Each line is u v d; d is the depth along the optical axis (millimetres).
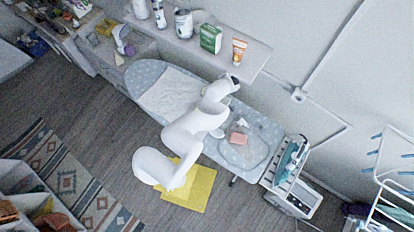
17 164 1763
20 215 1236
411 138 699
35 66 2466
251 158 1081
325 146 1264
